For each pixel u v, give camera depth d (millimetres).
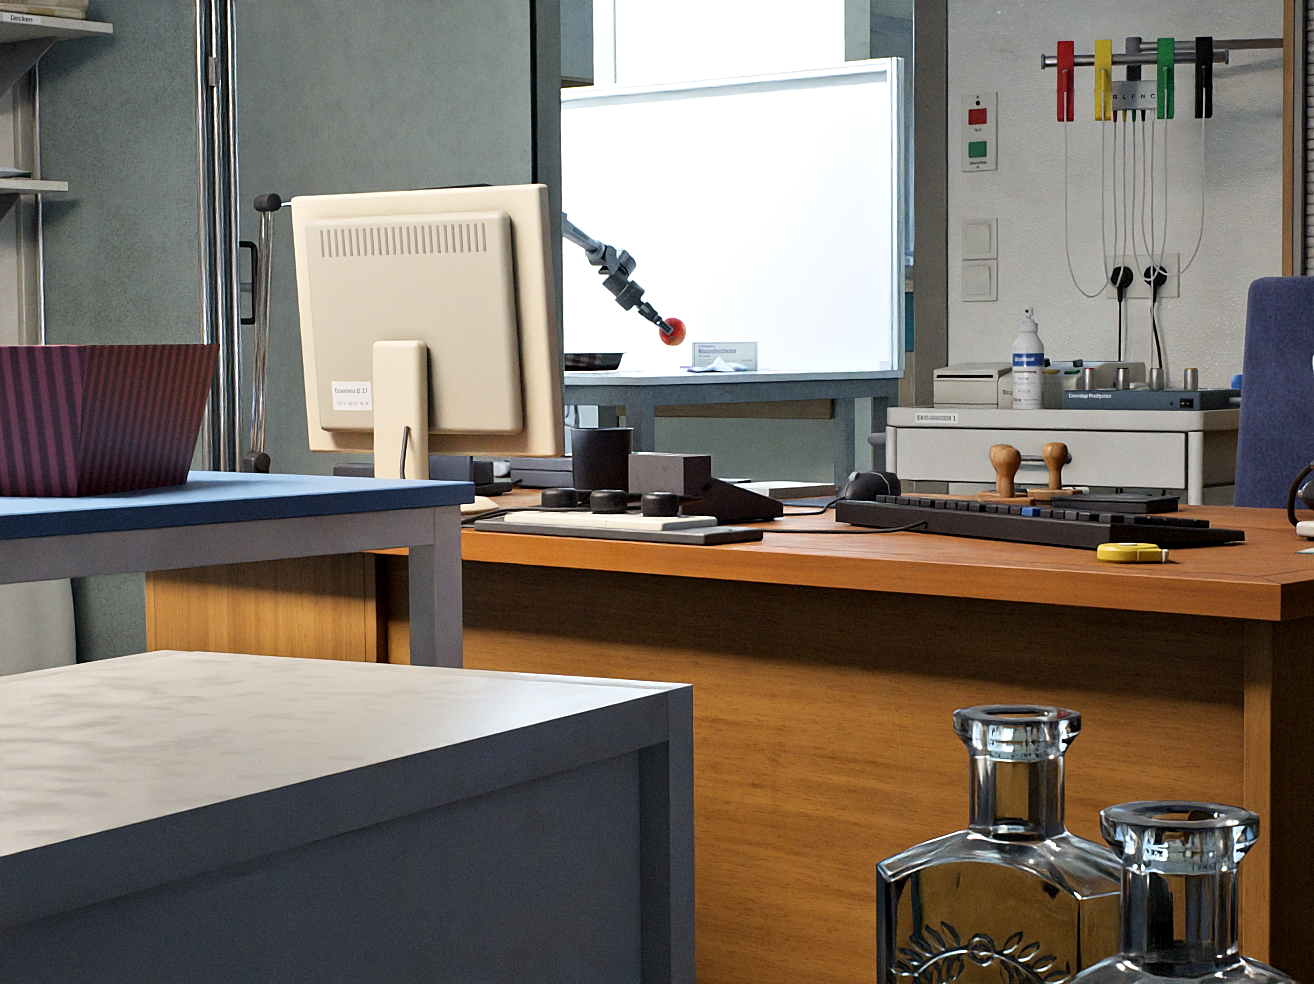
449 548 2554
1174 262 4773
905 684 2367
